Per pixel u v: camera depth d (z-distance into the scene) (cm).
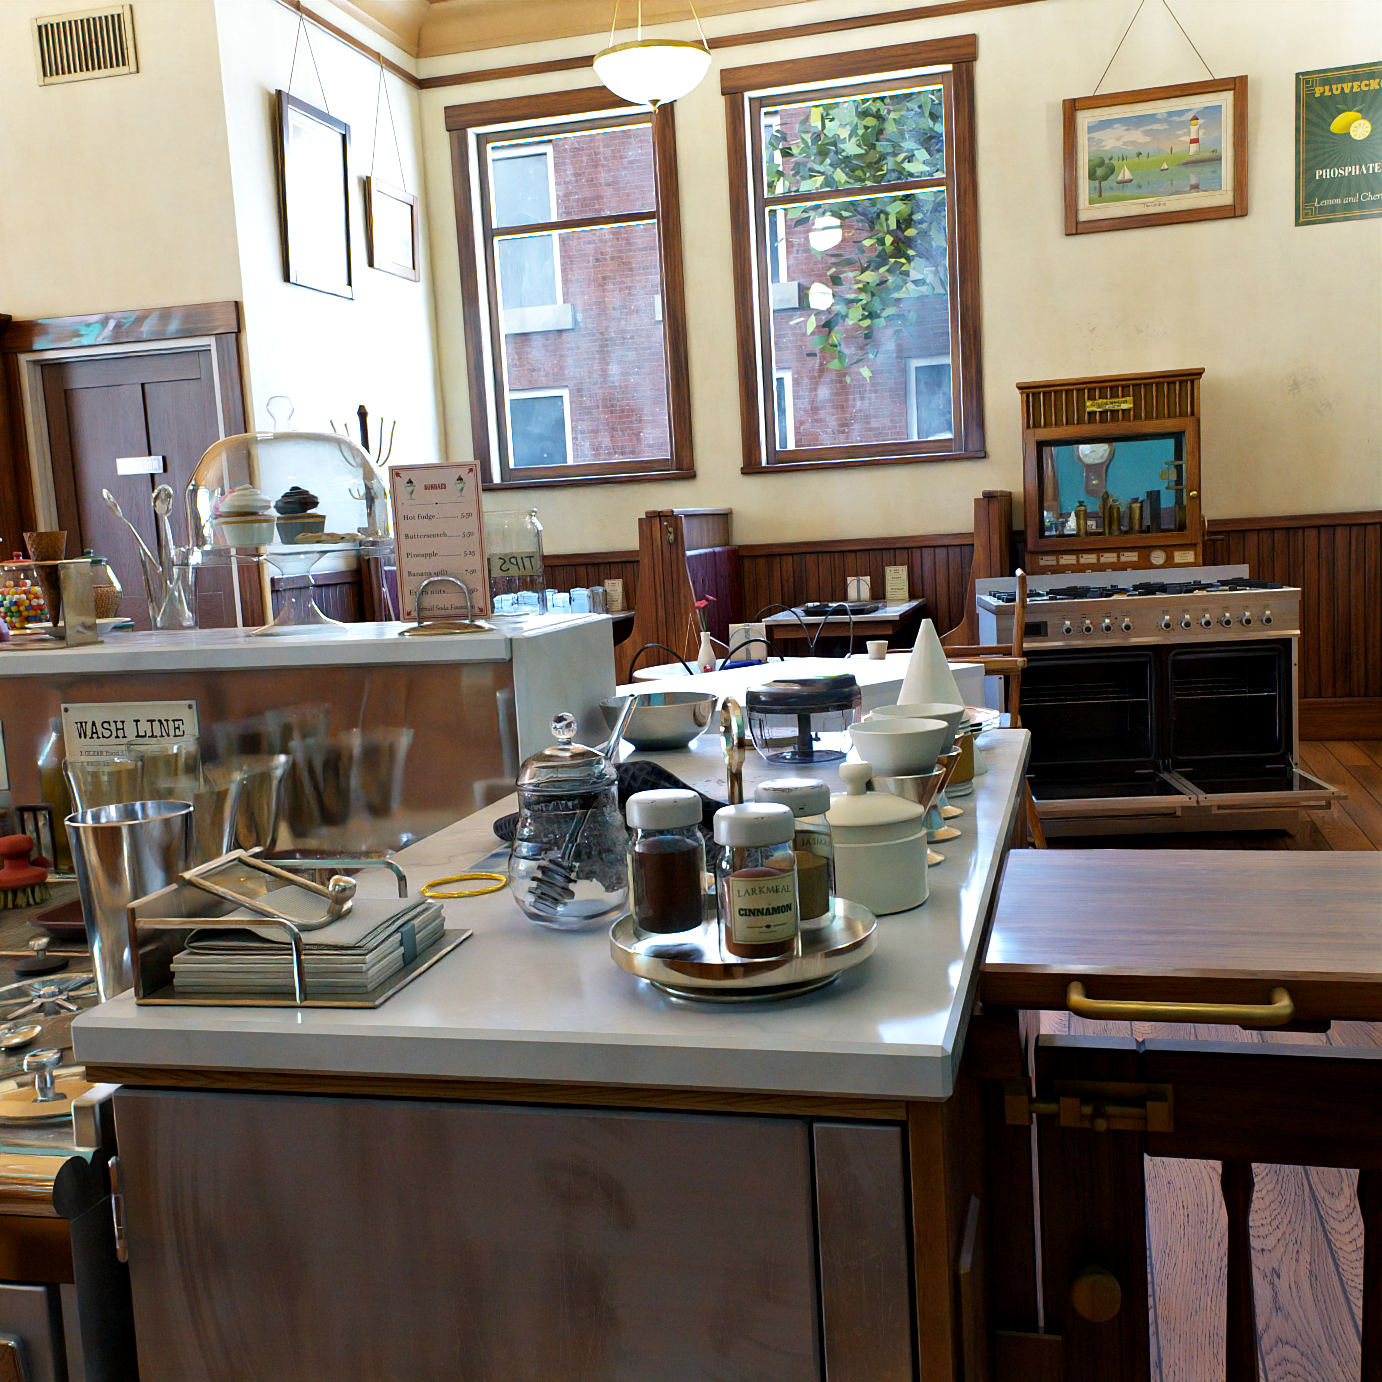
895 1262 79.3
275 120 643.0
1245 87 678.2
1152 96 688.3
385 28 740.6
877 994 84.5
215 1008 89.0
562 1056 81.0
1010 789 142.9
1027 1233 105.1
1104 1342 104.7
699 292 757.7
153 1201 90.7
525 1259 84.9
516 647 162.7
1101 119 696.7
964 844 120.7
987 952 91.7
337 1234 87.8
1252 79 682.3
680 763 169.2
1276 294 690.7
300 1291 88.9
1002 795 140.2
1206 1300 224.9
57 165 627.9
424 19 765.0
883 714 125.9
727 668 441.1
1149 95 688.5
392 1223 86.8
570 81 760.8
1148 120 691.9
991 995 89.4
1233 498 706.2
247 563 627.1
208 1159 89.4
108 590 497.2
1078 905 101.1
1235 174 685.5
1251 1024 82.1
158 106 613.0
